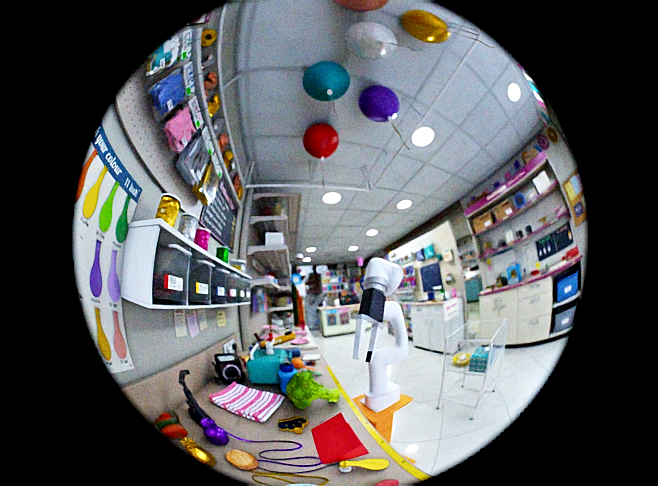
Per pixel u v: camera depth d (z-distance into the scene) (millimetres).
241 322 1031
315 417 273
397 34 303
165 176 296
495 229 1554
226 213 909
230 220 990
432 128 1036
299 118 985
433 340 1912
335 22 271
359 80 704
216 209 753
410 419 626
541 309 452
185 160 343
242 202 1300
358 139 1232
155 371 128
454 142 1135
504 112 508
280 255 1542
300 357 824
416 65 510
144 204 228
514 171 1050
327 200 2162
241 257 1206
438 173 1646
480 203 1643
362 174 1695
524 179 832
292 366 461
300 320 3741
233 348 721
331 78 522
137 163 160
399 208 2513
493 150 1055
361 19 233
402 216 2817
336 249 4520
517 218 1138
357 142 1265
